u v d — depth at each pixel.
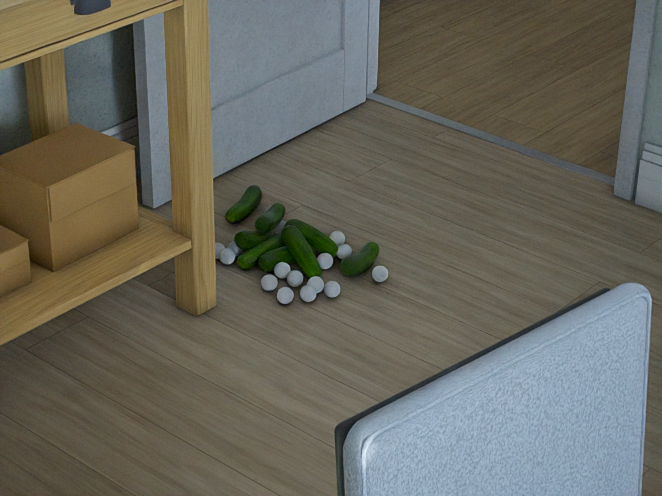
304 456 2.930
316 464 2.908
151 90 3.643
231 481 2.859
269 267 3.508
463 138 4.195
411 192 3.906
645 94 3.746
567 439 1.581
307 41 4.096
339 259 3.599
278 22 3.970
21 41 2.714
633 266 3.588
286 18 3.991
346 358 3.230
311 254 3.514
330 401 3.091
